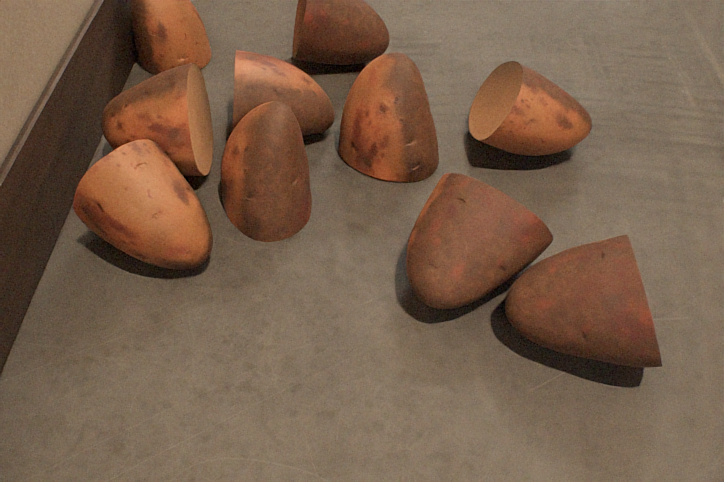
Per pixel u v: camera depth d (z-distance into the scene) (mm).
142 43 503
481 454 325
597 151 469
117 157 360
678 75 530
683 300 386
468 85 516
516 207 356
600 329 325
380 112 421
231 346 363
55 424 332
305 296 385
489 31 566
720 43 562
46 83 397
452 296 354
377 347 364
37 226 384
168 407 339
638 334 318
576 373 355
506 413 339
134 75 521
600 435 332
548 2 599
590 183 448
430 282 353
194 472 318
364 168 447
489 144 442
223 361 357
